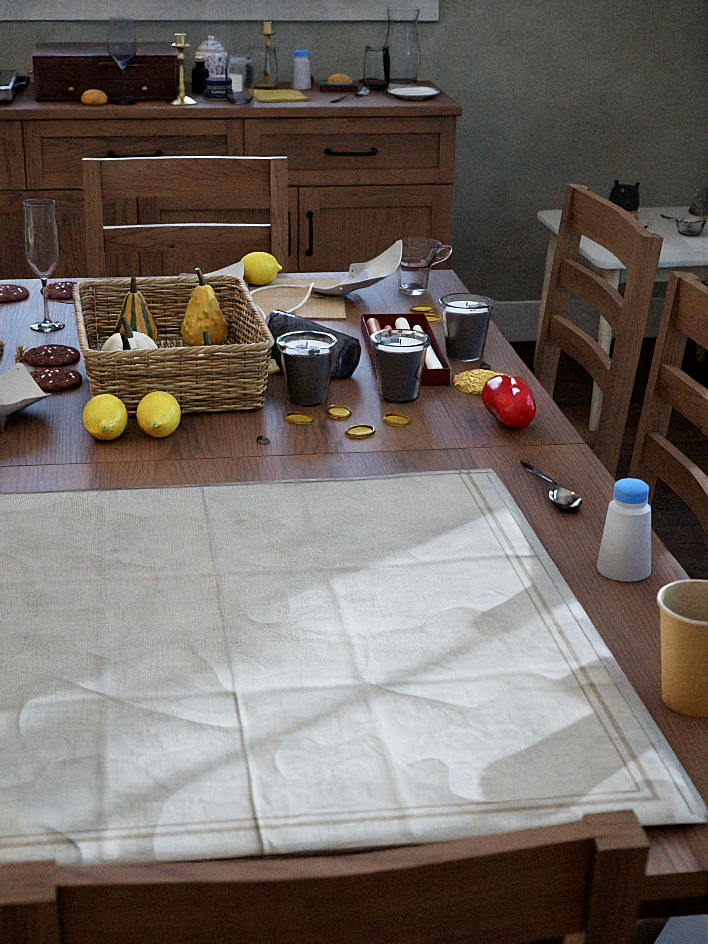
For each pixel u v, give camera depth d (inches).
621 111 184.22
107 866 35.23
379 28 176.01
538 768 51.15
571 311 193.25
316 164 162.45
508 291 191.50
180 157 114.72
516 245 189.19
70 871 35.04
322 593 63.16
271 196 115.52
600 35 180.11
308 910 35.35
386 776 50.64
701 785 51.29
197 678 56.58
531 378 90.41
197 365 81.96
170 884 34.76
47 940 34.80
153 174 114.61
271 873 35.09
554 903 37.13
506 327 192.83
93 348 93.91
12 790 49.58
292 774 50.68
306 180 162.68
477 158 183.96
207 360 82.00
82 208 160.38
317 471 76.45
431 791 49.88
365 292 107.23
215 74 169.65
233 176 115.32
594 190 187.78
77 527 68.76
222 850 46.91
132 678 56.50
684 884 47.12
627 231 97.48
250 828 47.90
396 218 166.16
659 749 52.31
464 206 186.16
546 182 186.46
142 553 66.44
